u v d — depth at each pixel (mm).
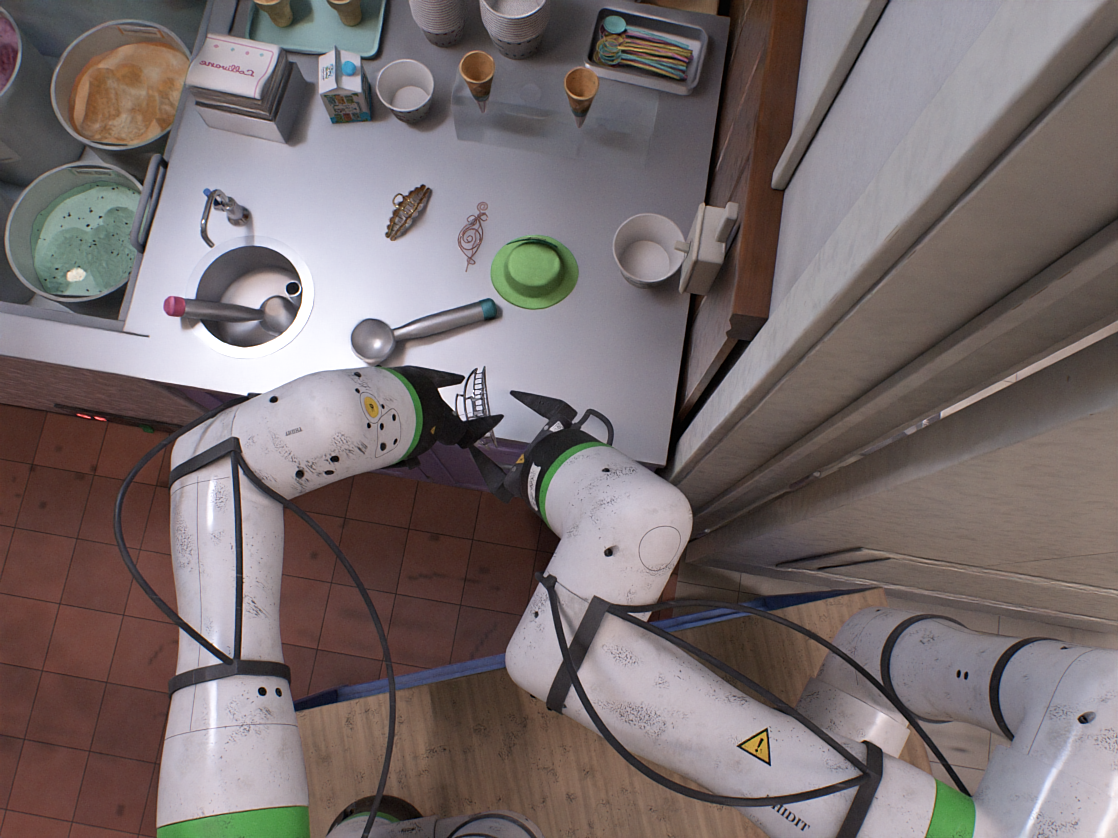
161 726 2091
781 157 872
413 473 2001
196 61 1303
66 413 1916
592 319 1358
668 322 1359
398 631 2141
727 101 1371
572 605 817
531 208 1391
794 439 944
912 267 495
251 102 1308
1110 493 721
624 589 813
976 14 451
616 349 1349
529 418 1327
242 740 773
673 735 795
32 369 1434
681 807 1337
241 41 1324
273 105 1341
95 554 2166
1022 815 744
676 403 1403
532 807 1334
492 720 1358
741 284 887
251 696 797
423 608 2152
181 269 1365
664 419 1330
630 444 1322
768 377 760
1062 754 756
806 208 788
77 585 2151
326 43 1438
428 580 2165
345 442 835
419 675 1990
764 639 1386
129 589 2151
